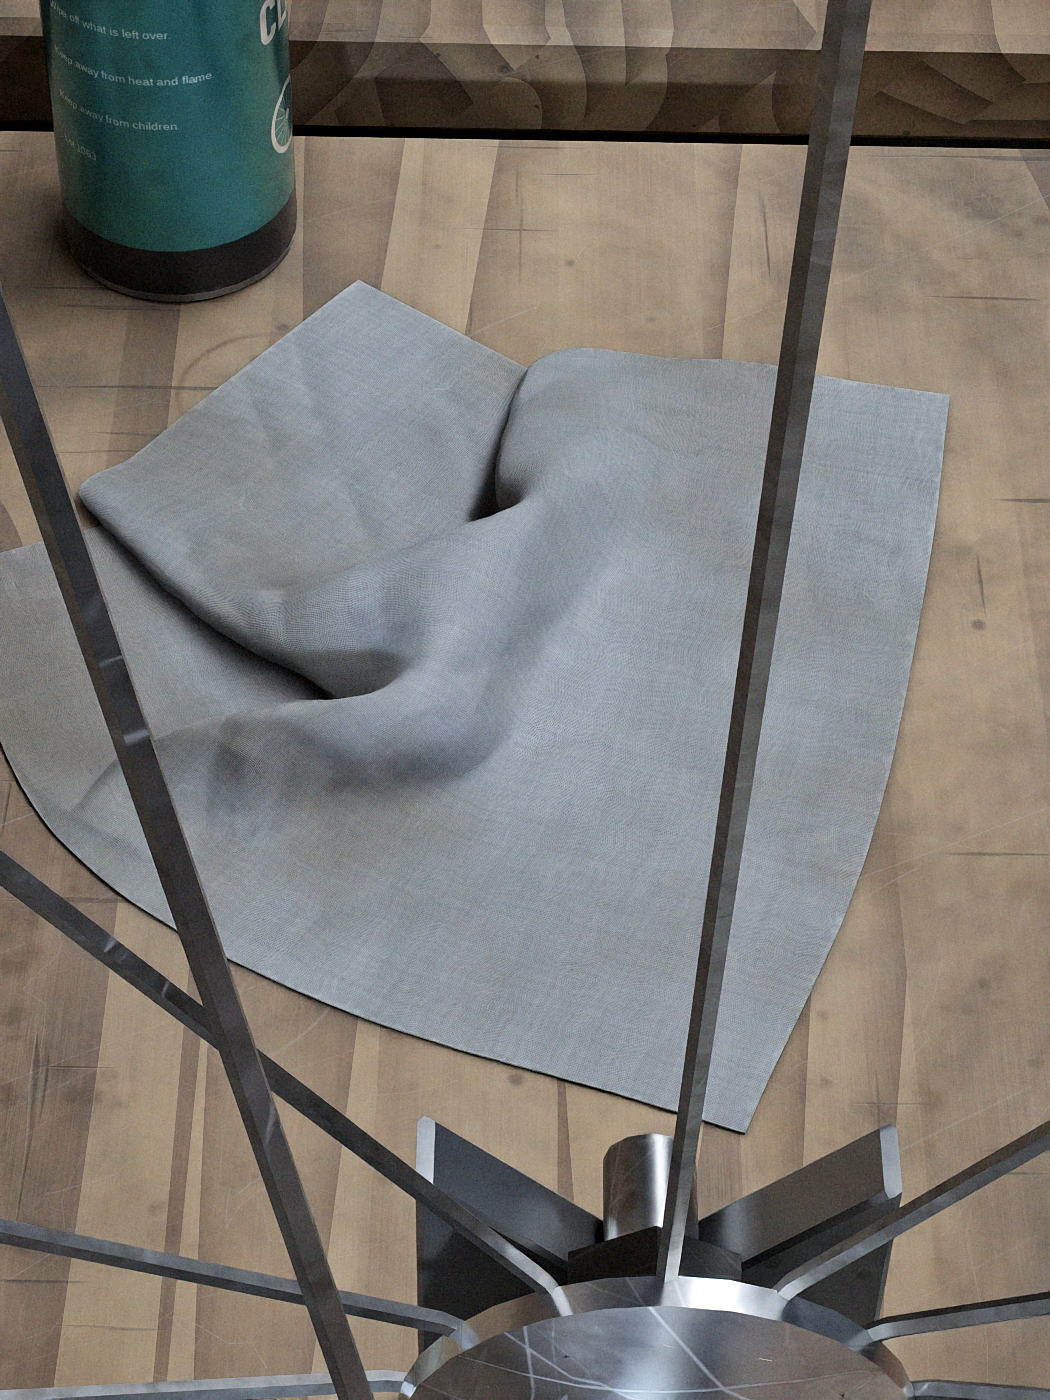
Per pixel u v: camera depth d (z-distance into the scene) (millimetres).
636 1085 693
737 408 846
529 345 866
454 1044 700
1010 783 758
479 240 897
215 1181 675
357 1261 662
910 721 771
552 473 776
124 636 785
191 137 834
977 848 743
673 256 893
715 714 769
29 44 971
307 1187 675
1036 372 861
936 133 993
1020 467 835
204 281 870
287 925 723
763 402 848
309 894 729
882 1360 271
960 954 721
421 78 979
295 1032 703
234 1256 663
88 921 207
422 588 745
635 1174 296
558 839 741
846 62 138
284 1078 228
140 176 843
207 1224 668
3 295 135
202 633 786
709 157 925
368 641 753
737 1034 703
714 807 749
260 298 878
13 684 773
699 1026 222
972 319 876
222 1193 673
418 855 737
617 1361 266
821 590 800
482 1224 255
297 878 732
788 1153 683
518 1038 701
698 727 766
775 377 854
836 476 829
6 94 985
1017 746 766
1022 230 904
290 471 827
